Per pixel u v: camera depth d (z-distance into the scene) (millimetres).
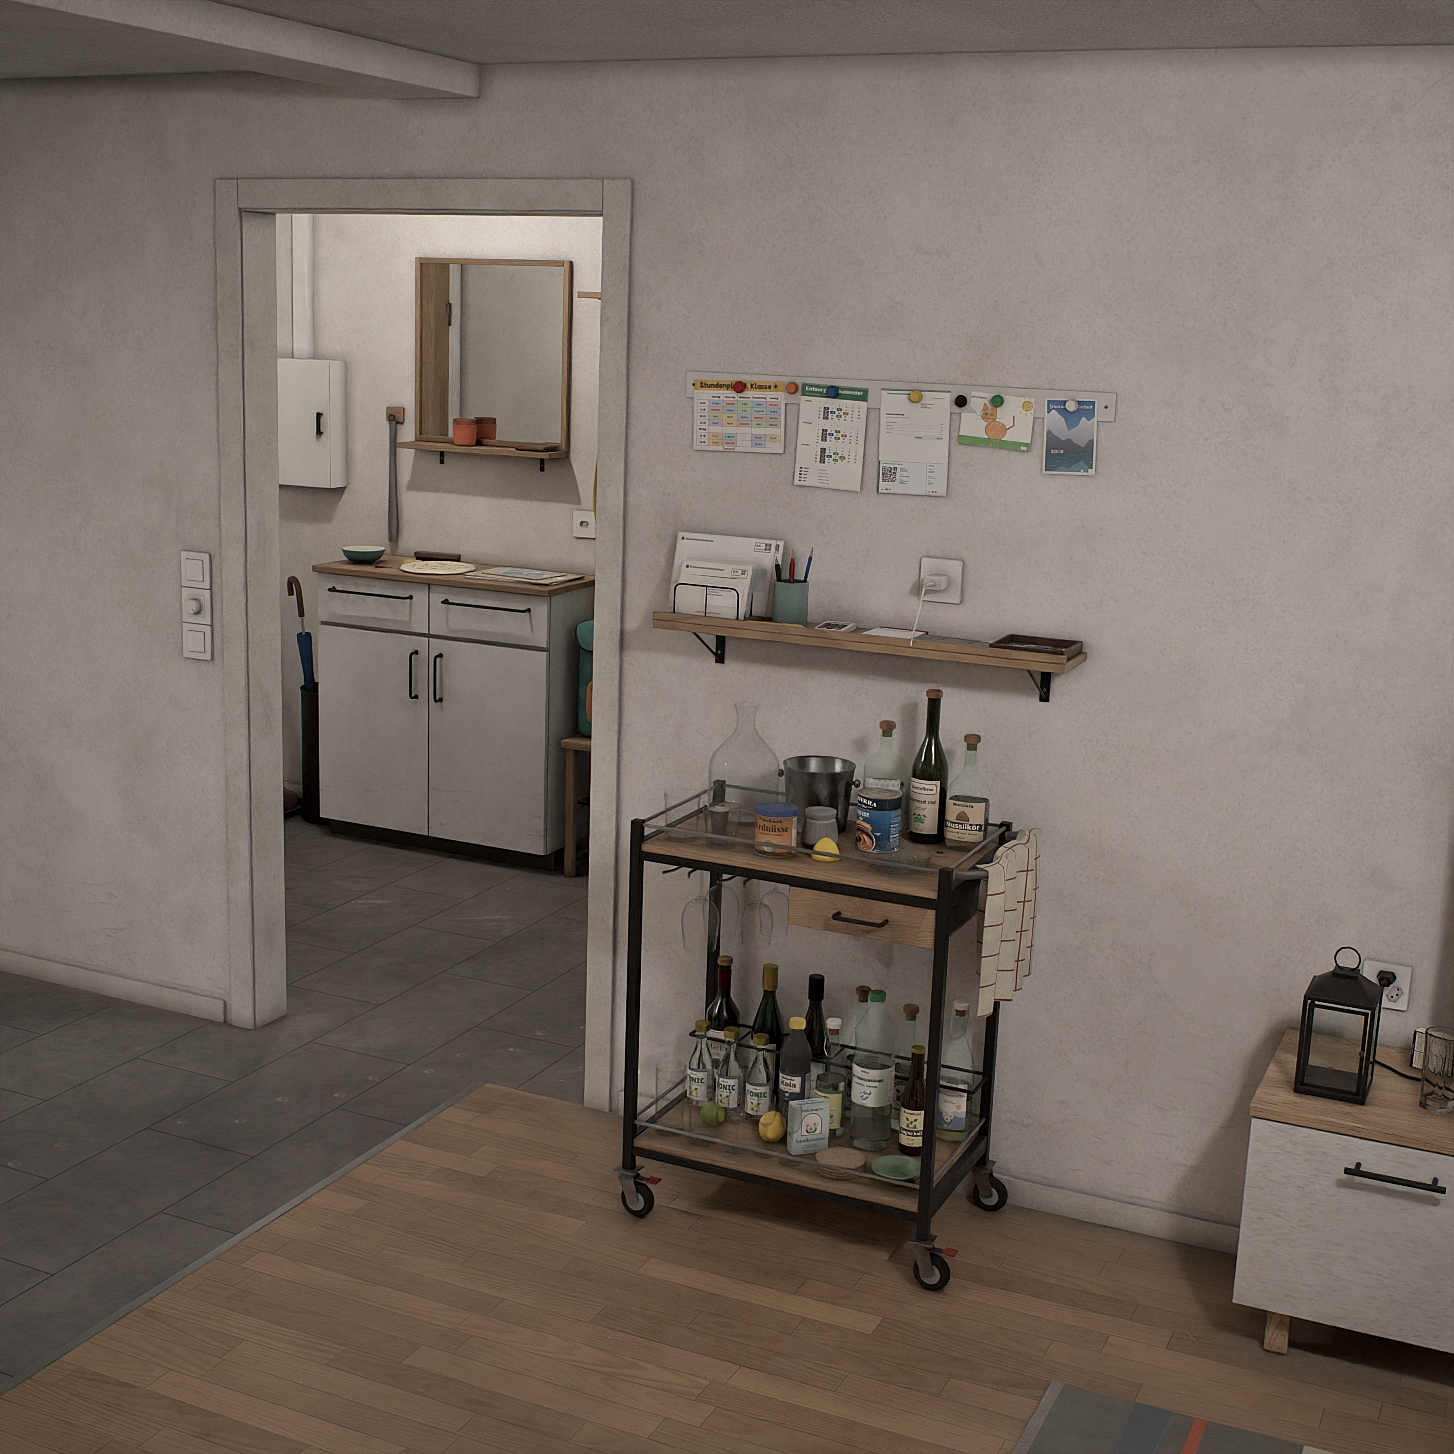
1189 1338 3526
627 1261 3743
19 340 4789
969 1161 3874
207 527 4640
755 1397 3286
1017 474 3766
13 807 5086
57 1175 4011
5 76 4594
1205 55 3476
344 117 4271
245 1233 3793
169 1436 3105
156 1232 3784
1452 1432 3243
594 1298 3598
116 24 3143
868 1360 3416
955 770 3932
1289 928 3697
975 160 3689
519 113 4085
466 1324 3488
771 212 3885
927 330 3791
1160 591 3687
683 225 3971
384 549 6488
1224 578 3631
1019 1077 3993
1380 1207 3293
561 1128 4341
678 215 3972
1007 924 3612
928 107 3709
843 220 3823
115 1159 4097
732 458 4019
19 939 5165
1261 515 3581
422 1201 3962
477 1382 3300
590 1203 3981
